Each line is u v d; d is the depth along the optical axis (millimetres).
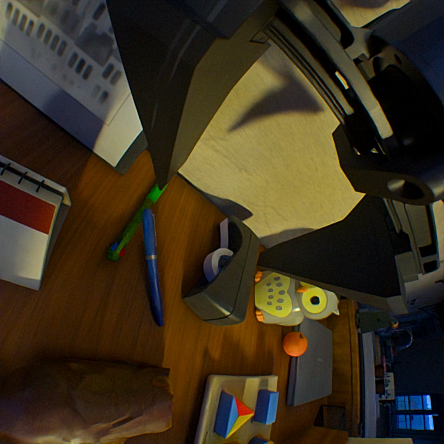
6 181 53
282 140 231
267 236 413
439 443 1216
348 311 641
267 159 258
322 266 83
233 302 203
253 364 271
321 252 89
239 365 249
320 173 260
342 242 84
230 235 306
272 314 301
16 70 108
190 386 182
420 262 67
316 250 92
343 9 102
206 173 296
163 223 243
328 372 453
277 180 286
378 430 2043
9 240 72
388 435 1866
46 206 67
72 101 145
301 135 220
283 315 293
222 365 228
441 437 1285
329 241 90
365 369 485
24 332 94
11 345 82
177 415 153
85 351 124
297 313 287
